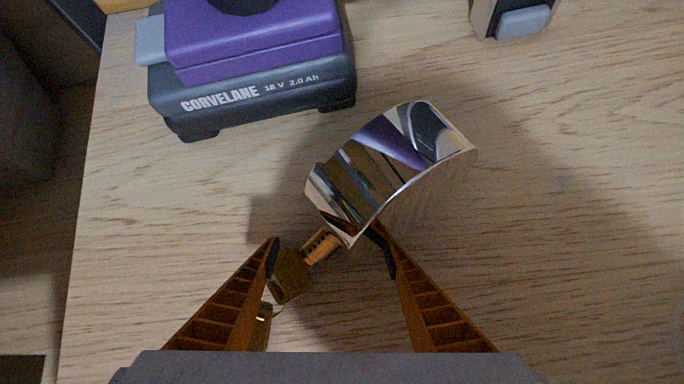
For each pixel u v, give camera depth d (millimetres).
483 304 188
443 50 241
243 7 172
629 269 185
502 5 215
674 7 231
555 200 201
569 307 183
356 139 147
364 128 147
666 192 195
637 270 184
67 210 330
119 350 203
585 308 181
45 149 332
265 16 174
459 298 190
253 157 232
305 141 231
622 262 186
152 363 71
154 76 204
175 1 185
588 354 175
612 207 196
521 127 217
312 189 161
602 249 189
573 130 212
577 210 197
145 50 200
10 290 311
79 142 353
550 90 222
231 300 141
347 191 147
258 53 184
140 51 201
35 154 317
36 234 325
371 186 142
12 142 290
